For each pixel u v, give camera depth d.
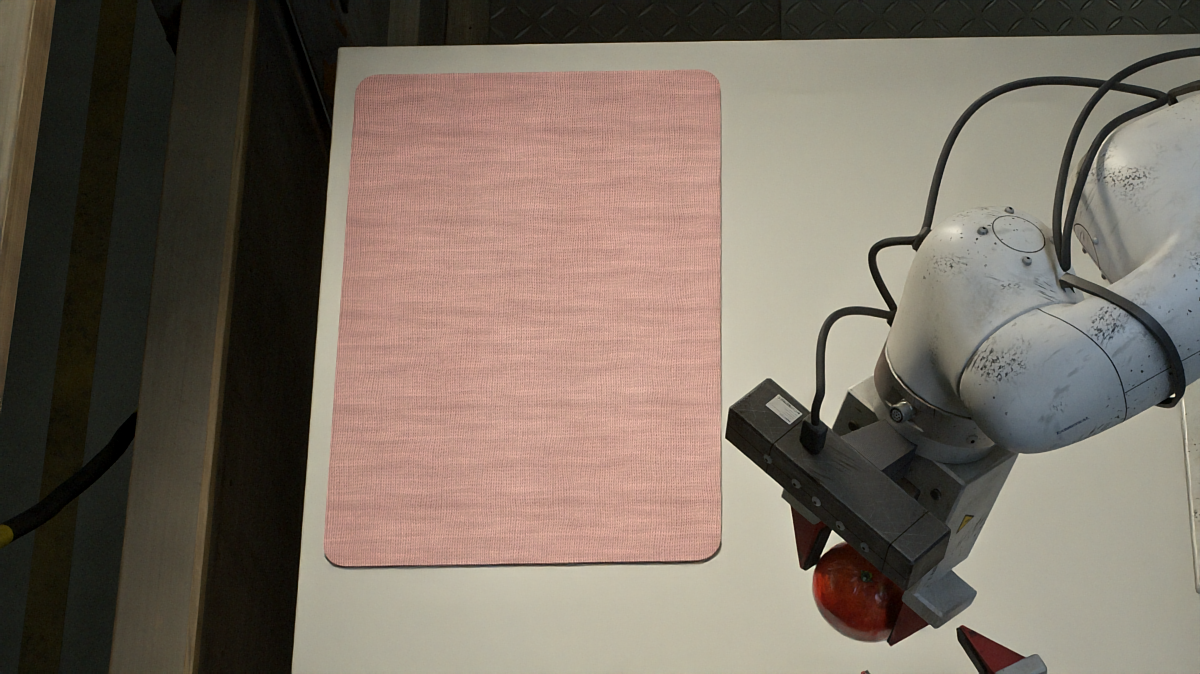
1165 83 1.786
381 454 1.664
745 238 1.735
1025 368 1.087
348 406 1.679
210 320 1.897
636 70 1.789
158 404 1.868
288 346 2.136
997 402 1.095
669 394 1.682
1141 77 1.789
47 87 6.446
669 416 1.675
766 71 1.791
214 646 1.857
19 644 5.814
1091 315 1.086
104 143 6.375
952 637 1.612
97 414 6.059
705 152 1.760
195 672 1.789
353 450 1.665
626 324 1.704
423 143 1.764
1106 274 1.142
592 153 1.760
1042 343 1.086
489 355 1.694
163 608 1.801
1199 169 1.110
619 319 1.706
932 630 1.614
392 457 1.663
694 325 1.704
